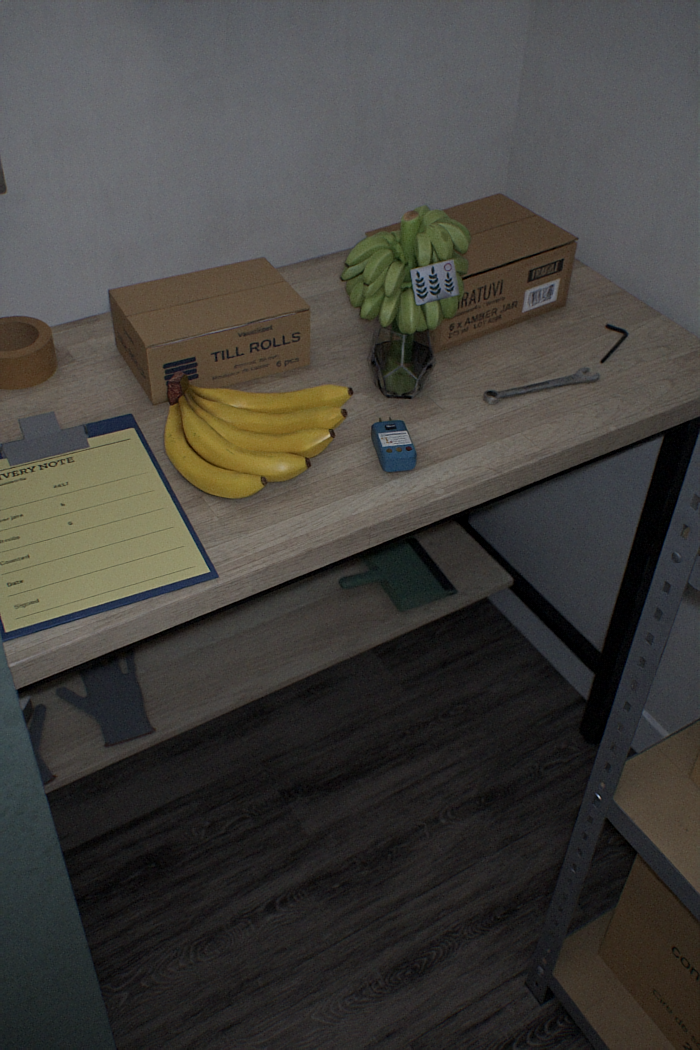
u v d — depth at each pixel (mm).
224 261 1592
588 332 1519
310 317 1527
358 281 1278
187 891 1771
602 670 1887
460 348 1477
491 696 2098
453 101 1640
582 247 1690
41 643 1051
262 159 1523
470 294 1436
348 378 1414
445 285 1253
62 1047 1180
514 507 2113
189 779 1934
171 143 1434
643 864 1411
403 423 1300
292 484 1246
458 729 2036
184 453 1233
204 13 1354
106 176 1413
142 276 1532
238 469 1209
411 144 1647
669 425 1409
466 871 1813
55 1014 1129
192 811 1884
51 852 956
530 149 1720
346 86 1525
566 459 1327
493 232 1504
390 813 1893
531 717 2063
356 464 1277
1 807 881
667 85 1440
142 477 1241
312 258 1659
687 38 1387
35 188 1372
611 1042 1512
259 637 1906
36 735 1720
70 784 1919
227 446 1216
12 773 863
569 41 1568
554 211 1719
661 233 1537
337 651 1887
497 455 1299
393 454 1253
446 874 1808
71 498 1209
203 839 1843
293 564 1165
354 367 1434
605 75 1530
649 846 1239
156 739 1740
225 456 1211
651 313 1563
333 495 1233
